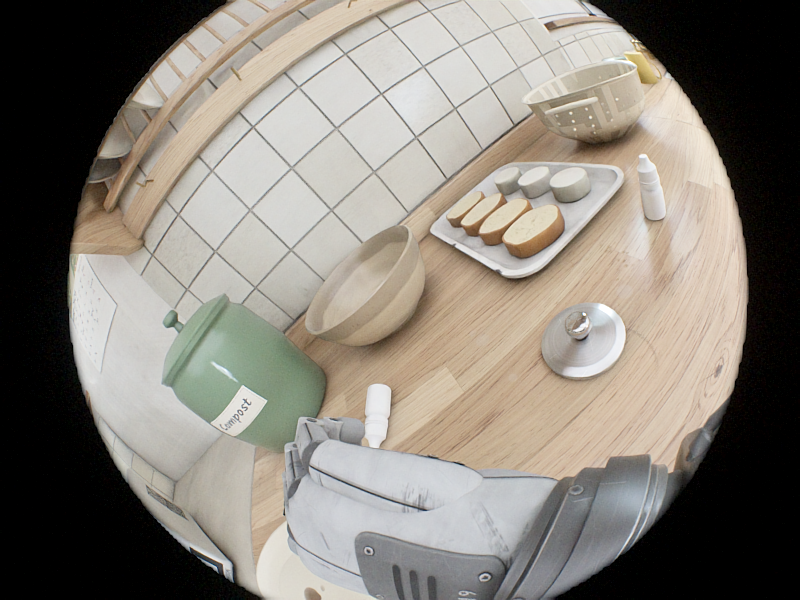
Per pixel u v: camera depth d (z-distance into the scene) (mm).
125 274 366
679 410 97
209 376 245
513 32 402
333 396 344
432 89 423
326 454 71
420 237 504
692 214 156
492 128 483
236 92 313
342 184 447
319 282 501
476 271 332
